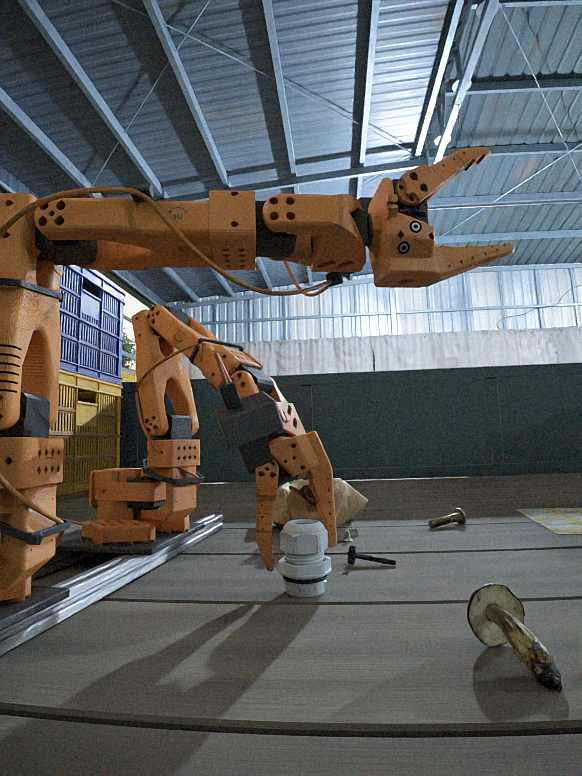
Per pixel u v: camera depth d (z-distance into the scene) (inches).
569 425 50.50
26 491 9.16
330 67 151.19
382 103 170.90
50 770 5.98
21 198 9.77
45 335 10.64
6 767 5.99
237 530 24.17
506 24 174.58
